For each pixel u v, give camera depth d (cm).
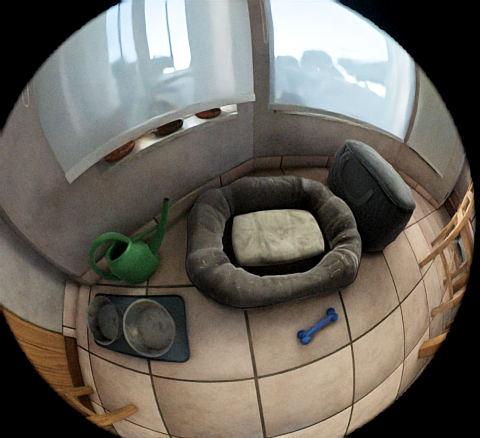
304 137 67.6
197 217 46.6
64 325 25.2
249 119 58.1
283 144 71.0
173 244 57.6
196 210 48.1
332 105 47.9
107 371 22.9
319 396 17.8
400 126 44.5
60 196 24.0
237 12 13.1
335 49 22.1
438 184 39.6
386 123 47.4
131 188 42.3
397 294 32.2
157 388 23.5
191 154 51.3
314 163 80.6
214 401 22.1
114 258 43.6
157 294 45.5
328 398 15.8
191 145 48.9
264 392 23.6
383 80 24.0
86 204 32.5
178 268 51.4
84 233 35.7
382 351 19.9
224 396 23.5
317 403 15.7
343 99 43.9
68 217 28.7
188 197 61.8
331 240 47.1
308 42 23.4
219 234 49.4
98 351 27.8
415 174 62.6
